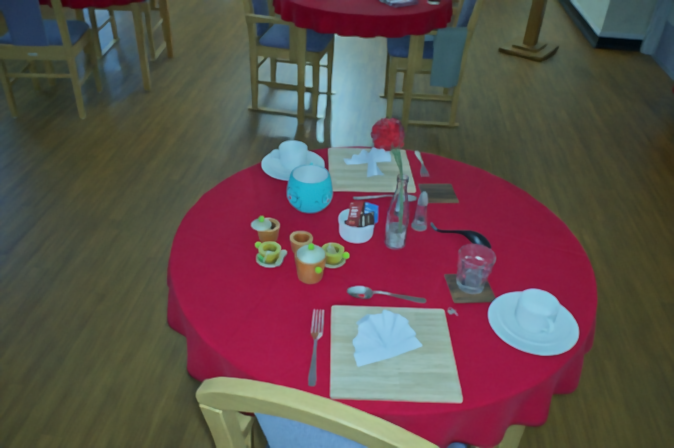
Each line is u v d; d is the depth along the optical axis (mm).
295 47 3618
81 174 3201
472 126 3876
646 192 3284
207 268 1431
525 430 1992
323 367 1195
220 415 984
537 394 1202
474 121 3939
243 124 3767
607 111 4159
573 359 1269
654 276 2687
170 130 3660
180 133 3633
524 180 3337
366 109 4026
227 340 1243
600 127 3942
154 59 4587
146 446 1887
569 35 5542
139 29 3874
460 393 1146
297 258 1365
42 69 4369
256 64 3760
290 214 1631
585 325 1323
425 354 1218
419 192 1750
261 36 3809
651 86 4577
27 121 3682
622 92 4455
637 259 2785
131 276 2545
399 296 1365
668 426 2028
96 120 3731
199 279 1397
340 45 5060
